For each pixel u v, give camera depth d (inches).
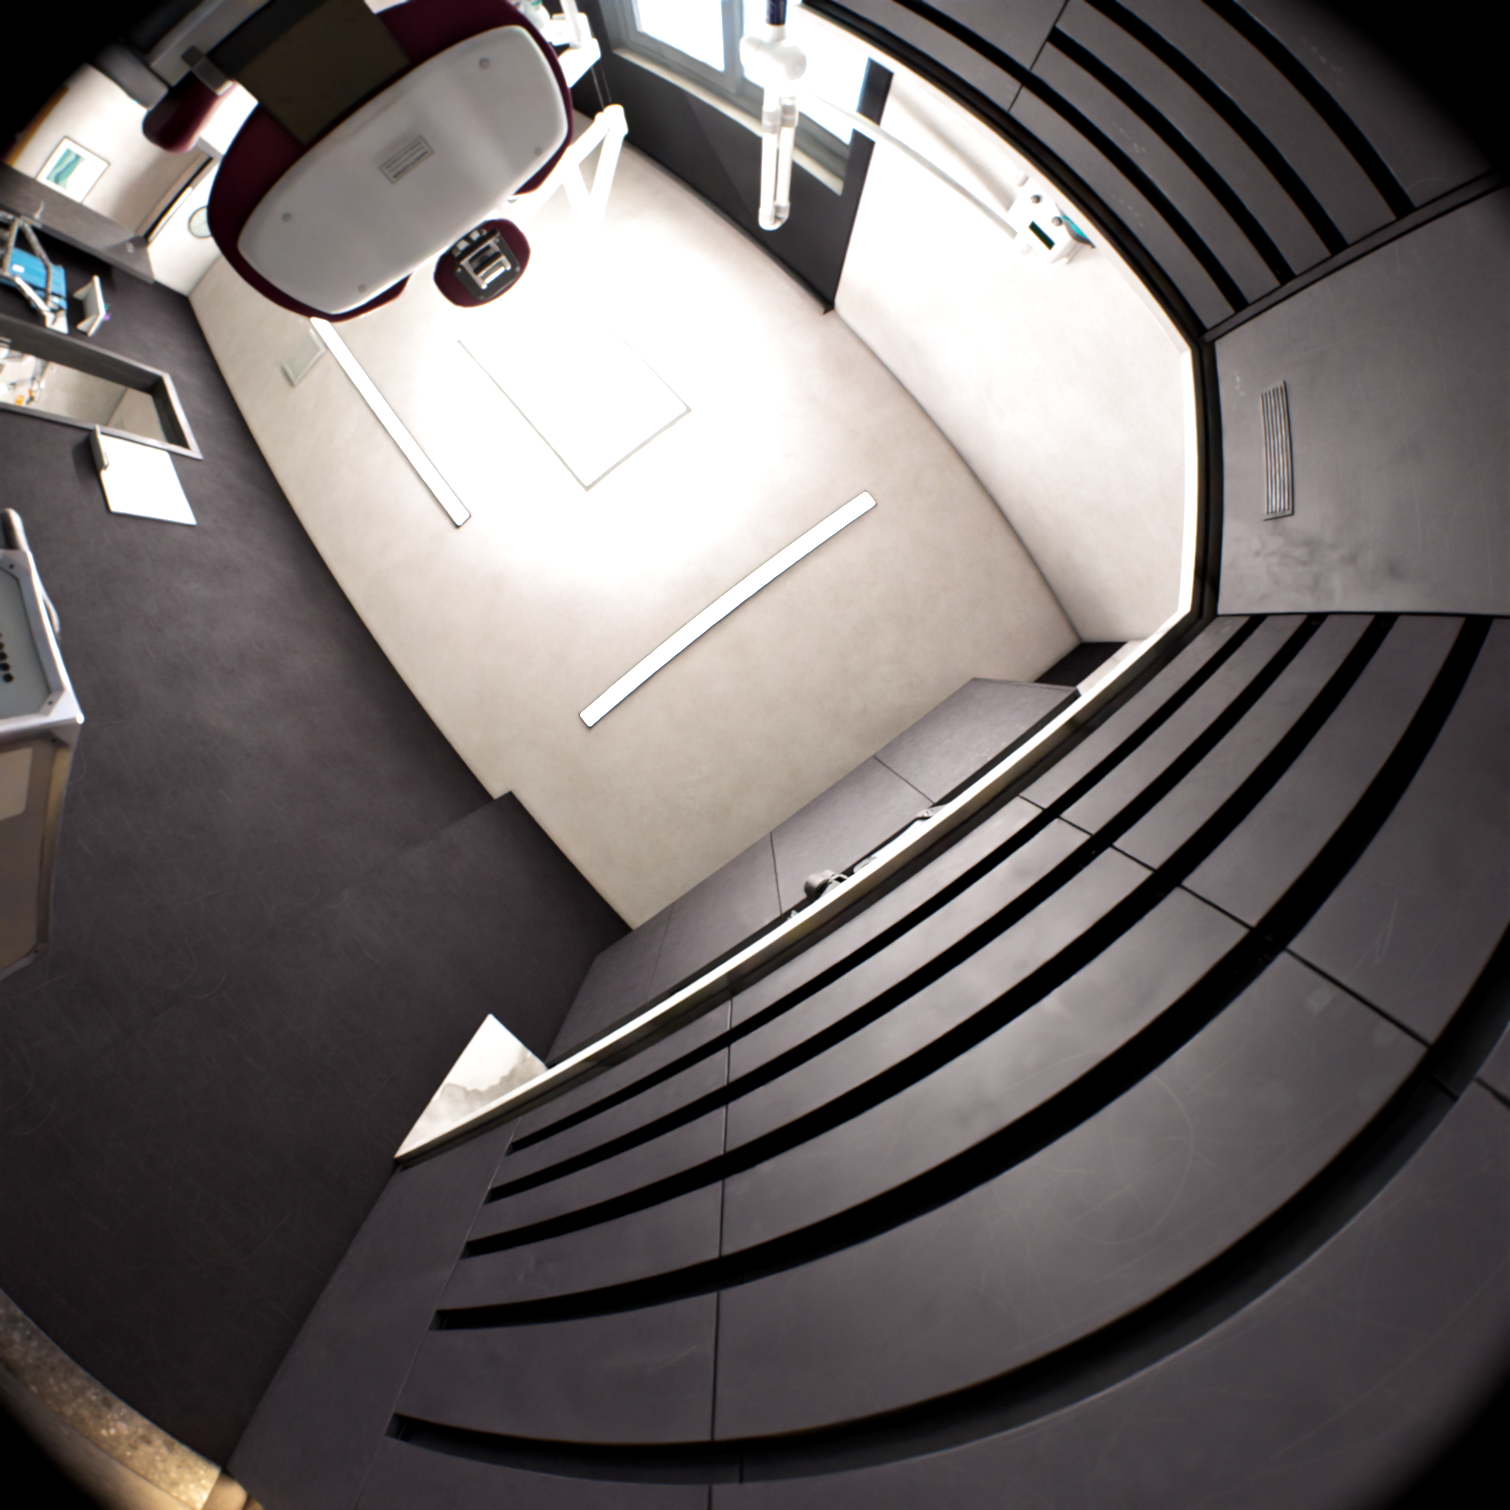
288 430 81.43
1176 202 12.98
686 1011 30.58
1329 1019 6.89
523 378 72.35
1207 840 14.97
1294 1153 5.56
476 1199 24.02
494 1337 13.11
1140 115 9.57
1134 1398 3.87
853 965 24.98
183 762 41.13
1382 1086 4.82
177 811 37.94
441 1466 7.01
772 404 84.80
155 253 43.14
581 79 49.47
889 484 88.39
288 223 13.29
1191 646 23.32
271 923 43.32
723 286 78.14
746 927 59.29
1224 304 16.13
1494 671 6.28
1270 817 12.33
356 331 76.39
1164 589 62.39
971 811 27.70
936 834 28.00
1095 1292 6.35
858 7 11.60
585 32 21.37
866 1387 7.09
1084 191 17.41
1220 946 10.93
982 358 60.72
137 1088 19.06
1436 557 8.90
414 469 86.12
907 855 28.27
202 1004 28.46
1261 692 17.67
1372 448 10.76
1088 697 26.58
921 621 94.42
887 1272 9.84
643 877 106.12
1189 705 19.99
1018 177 28.39
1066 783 23.24
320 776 62.40
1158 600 65.23
